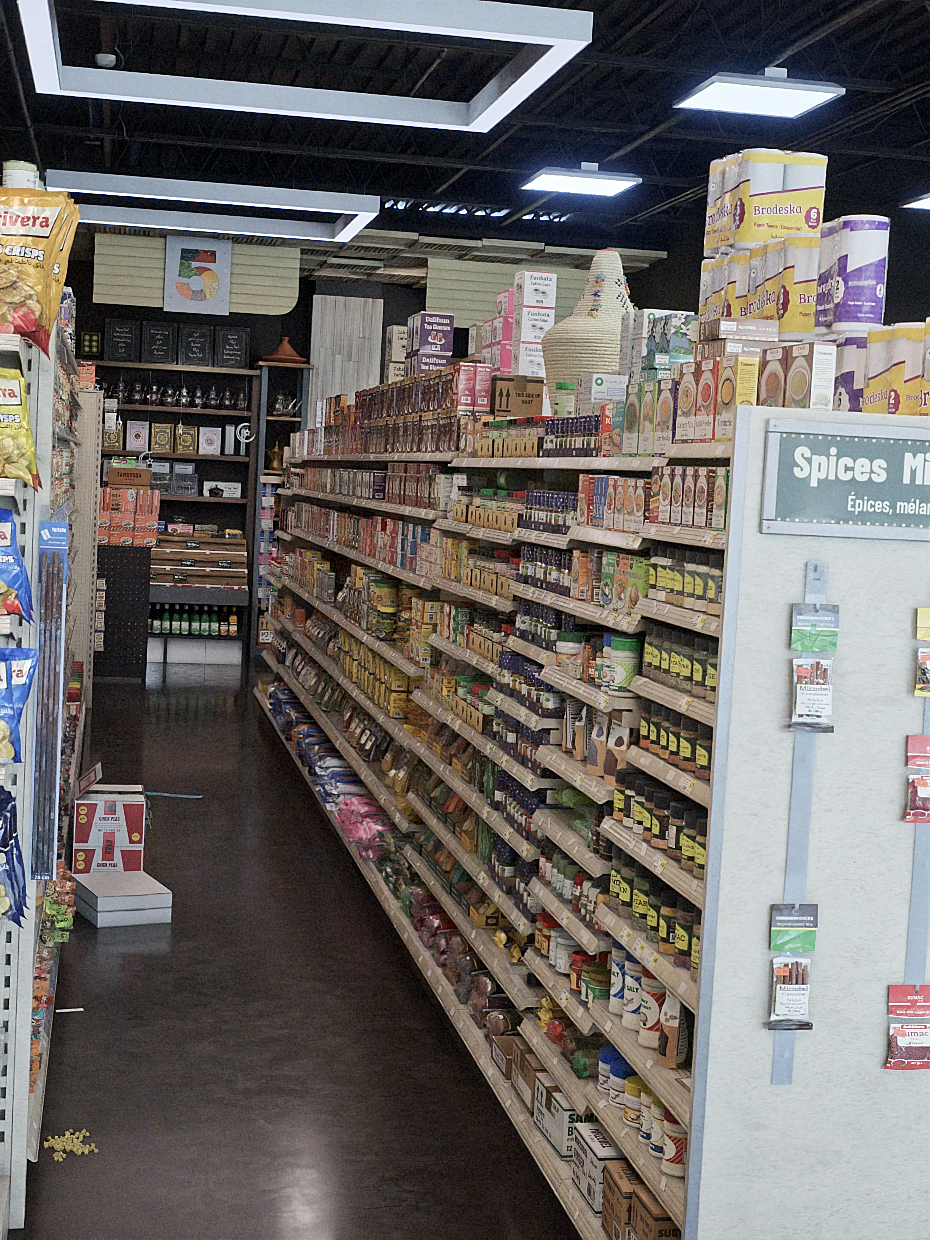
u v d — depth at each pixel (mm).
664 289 13981
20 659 3839
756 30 9945
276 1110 5041
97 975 6265
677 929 3676
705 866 3261
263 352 16949
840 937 3297
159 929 6924
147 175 12510
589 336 6496
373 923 7189
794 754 3251
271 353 16600
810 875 3276
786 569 3220
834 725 3261
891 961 3319
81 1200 4361
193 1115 4969
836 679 3254
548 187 11022
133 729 12025
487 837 5580
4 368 4024
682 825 3726
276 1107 5065
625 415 4551
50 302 3845
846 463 3217
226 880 7799
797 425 3189
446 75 11293
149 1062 5388
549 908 4635
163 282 14029
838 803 3274
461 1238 4258
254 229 12290
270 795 9872
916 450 3238
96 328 16656
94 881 7140
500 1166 4717
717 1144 3286
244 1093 5164
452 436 6874
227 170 15657
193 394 16850
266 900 7477
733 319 3931
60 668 4080
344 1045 5643
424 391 7592
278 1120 4965
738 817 3242
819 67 10680
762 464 3195
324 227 12374
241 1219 4300
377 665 7870
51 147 14729
